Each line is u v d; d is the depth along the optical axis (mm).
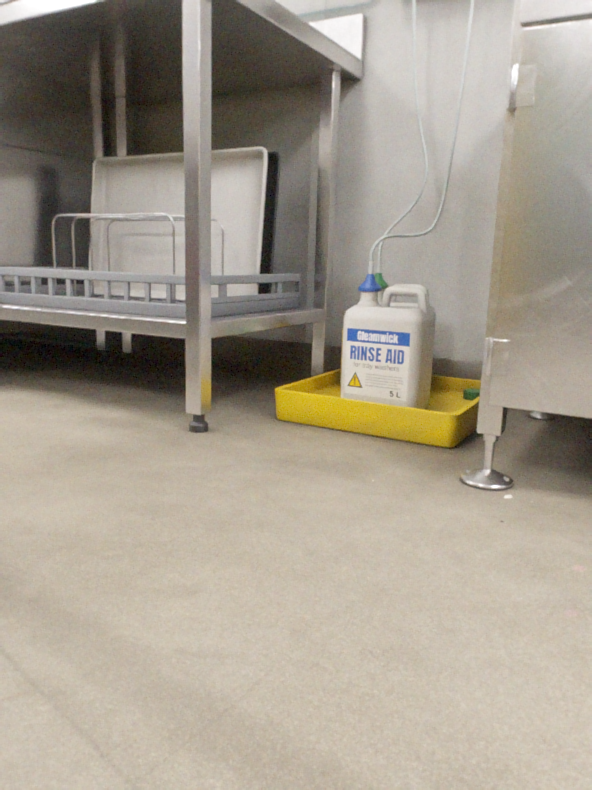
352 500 1014
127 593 717
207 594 720
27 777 462
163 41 1503
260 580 754
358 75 1743
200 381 1350
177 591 724
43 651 609
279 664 599
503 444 1354
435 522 937
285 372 2036
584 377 971
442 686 574
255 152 1645
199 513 946
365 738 509
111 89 1953
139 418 1487
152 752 489
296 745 500
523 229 979
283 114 1906
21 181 1836
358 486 1078
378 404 1363
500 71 1597
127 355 2225
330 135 1718
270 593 726
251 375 2072
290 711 537
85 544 835
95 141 2049
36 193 1884
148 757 484
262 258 1754
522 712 544
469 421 1383
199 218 1282
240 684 569
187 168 1275
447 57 1653
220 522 916
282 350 2035
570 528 929
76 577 749
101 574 758
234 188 1706
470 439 1386
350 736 511
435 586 751
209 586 737
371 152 1793
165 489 1040
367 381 1450
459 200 1697
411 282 1798
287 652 618
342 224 1871
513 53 967
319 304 1817
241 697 553
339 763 483
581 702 558
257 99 1940
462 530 911
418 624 672
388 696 559
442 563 810
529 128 952
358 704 548
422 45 1678
